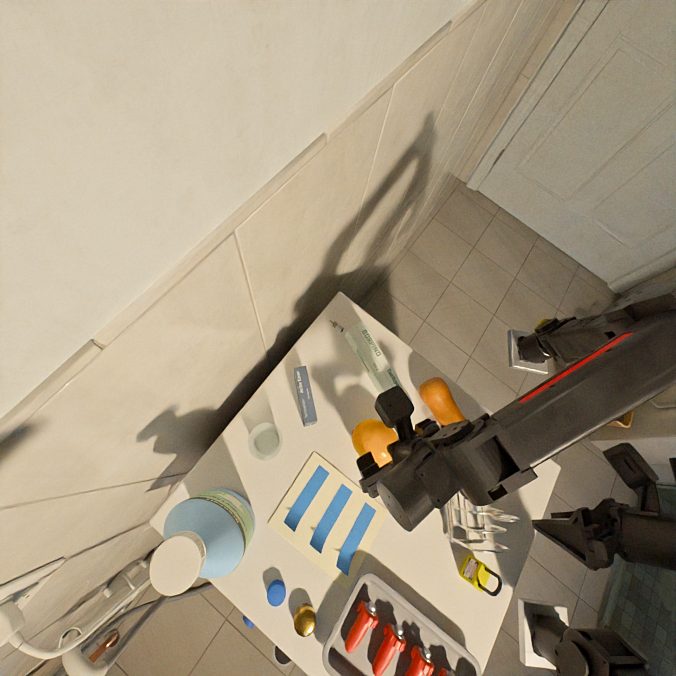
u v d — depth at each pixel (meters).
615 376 0.287
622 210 1.617
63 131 0.149
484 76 0.844
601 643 0.433
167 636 1.127
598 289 1.913
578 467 1.540
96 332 0.243
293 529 0.522
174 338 0.333
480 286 1.798
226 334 0.441
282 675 1.138
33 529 0.327
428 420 0.528
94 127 0.159
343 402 0.626
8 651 0.473
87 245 0.194
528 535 0.595
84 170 0.167
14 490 0.266
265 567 0.521
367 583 0.532
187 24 0.166
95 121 0.158
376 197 0.667
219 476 0.554
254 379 0.734
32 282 0.180
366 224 0.737
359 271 1.050
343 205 0.525
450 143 1.029
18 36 0.120
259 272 0.410
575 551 0.387
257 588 0.511
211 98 0.205
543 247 1.957
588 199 1.674
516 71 1.318
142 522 0.667
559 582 1.364
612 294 1.916
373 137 0.457
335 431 0.606
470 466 0.308
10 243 0.159
